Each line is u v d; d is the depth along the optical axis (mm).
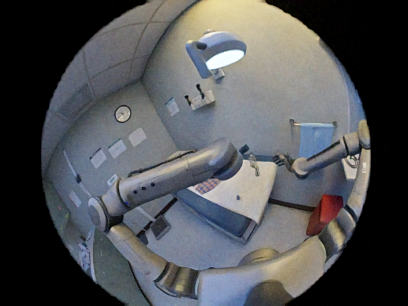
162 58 752
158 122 1675
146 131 1547
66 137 452
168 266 145
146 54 702
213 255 881
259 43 283
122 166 1307
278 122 586
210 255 892
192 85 843
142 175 172
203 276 108
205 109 959
